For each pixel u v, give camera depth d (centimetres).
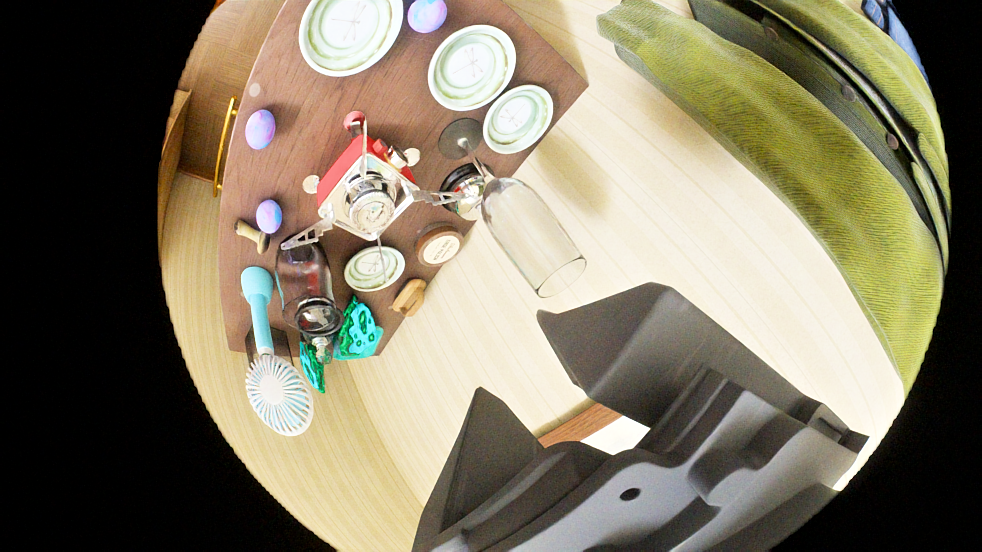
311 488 31.1
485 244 50.4
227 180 19.8
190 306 31.5
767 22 19.3
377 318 53.0
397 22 22.1
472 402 10.1
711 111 21.9
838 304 23.6
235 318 28.6
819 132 16.3
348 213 27.4
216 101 50.3
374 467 51.8
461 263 52.5
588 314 6.8
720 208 33.4
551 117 42.0
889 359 15.7
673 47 23.7
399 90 29.2
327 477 38.4
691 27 22.4
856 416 16.9
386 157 29.1
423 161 37.5
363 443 55.8
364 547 24.1
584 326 6.5
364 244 40.0
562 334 7.3
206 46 30.9
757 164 19.5
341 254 38.2
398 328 59.9
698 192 35.1
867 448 11.3
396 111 30.6
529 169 48.3
